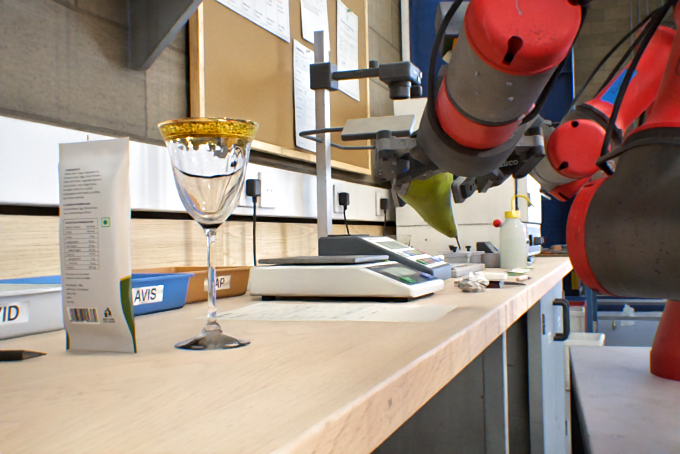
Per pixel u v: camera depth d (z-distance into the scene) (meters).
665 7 0.588
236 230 1.752
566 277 8.000
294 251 2.068
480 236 2.676
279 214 1.904
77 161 0.675
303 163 2.224
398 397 0.539
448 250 2.596
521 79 0.442
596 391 0.736
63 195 0.671
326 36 2.065
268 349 0.669
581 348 1.011
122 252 0.656
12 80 1.146
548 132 0.931
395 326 0.821
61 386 0.516
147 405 0.451
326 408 0.433
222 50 1.711
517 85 0.449
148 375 0.551
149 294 1.004
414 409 0.580
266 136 1.918
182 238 1.532
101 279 0.656
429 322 0.853
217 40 1.690
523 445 2.195
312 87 2.042
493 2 0.423
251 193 1.703
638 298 10.693
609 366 0.871
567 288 7.996
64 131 1.161
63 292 0.672
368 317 0.908
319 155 2.046
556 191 0.940
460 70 0.472
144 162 1.358
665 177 0.504
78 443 0.368
